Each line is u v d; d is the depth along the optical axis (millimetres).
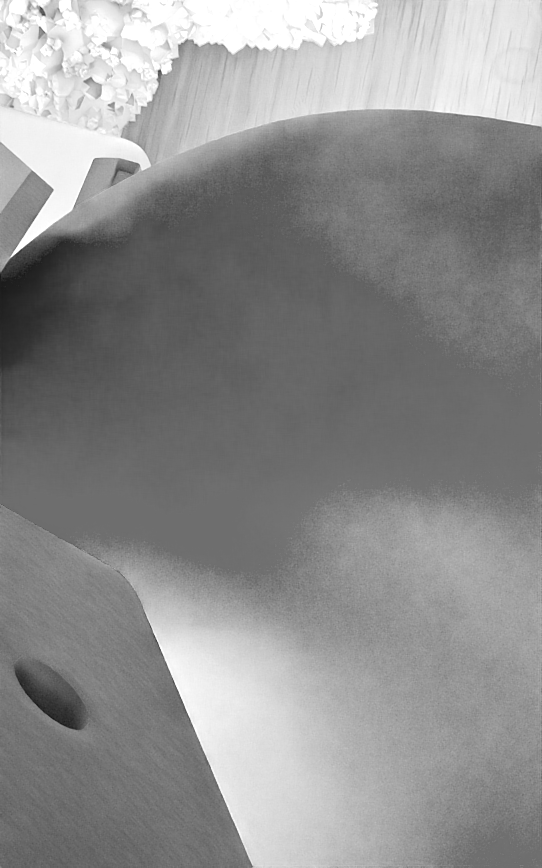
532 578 100
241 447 102
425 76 425
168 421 104
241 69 429
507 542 100
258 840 104
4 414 110
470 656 100
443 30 428
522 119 420
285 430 102
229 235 109
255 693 102
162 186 117
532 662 100
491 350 102
